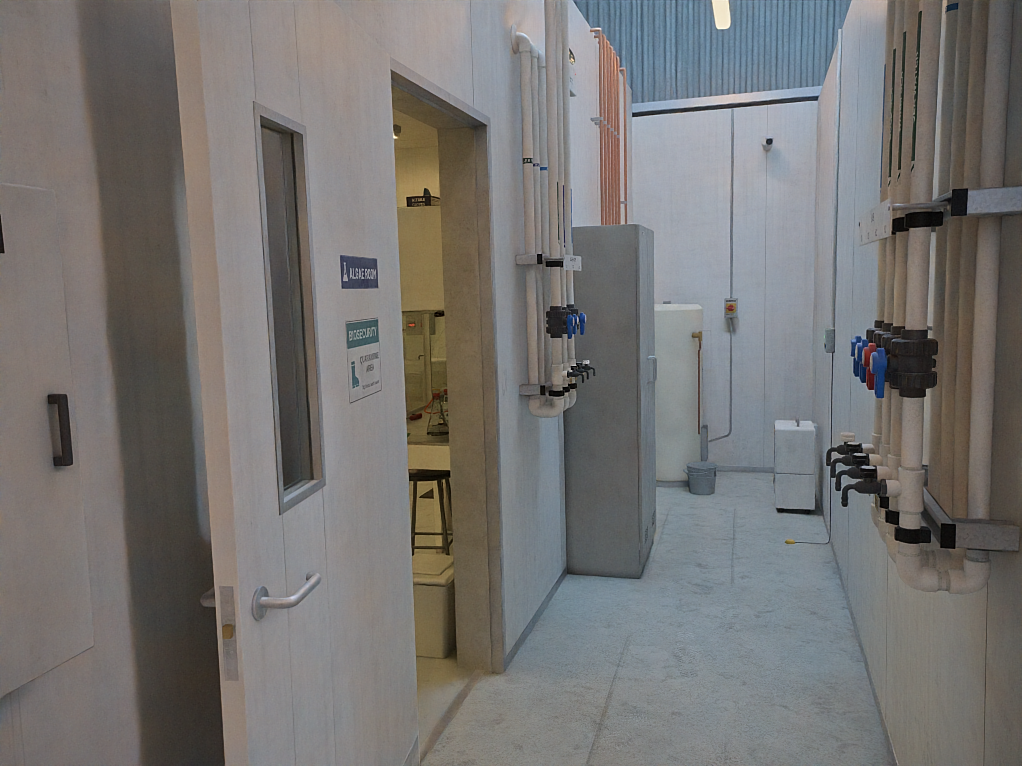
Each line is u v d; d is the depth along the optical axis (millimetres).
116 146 1324
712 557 4675
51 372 1061
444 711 3062
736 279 6586
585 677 3292
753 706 3043
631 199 6676
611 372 4269
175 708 1466
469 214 3169
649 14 6698
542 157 3713
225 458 1271
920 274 1428
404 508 2217
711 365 6715
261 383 1376
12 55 1146
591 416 4325
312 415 1624
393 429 2124
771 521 5342
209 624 1551
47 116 1199
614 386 4274
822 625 3733
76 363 1248
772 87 6494
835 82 4828
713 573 4420
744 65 6552
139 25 1374
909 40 1496
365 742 1887
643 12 6685
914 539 1478
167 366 1436
